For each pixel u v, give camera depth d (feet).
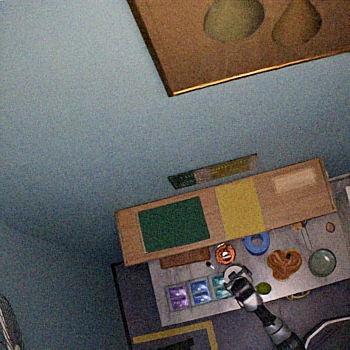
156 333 10.319
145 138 4.473
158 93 3.704
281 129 5.034
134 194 6.048
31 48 2.771
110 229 7.510
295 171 6.232
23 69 2.957
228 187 6.360
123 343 9.813
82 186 5.329
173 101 3.890
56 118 3.696
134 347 10.315
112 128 4.109
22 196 5.188
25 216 5.901
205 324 10.217
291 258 7.371
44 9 2.468
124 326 10.203
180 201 6.408
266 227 6.184
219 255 7.585
